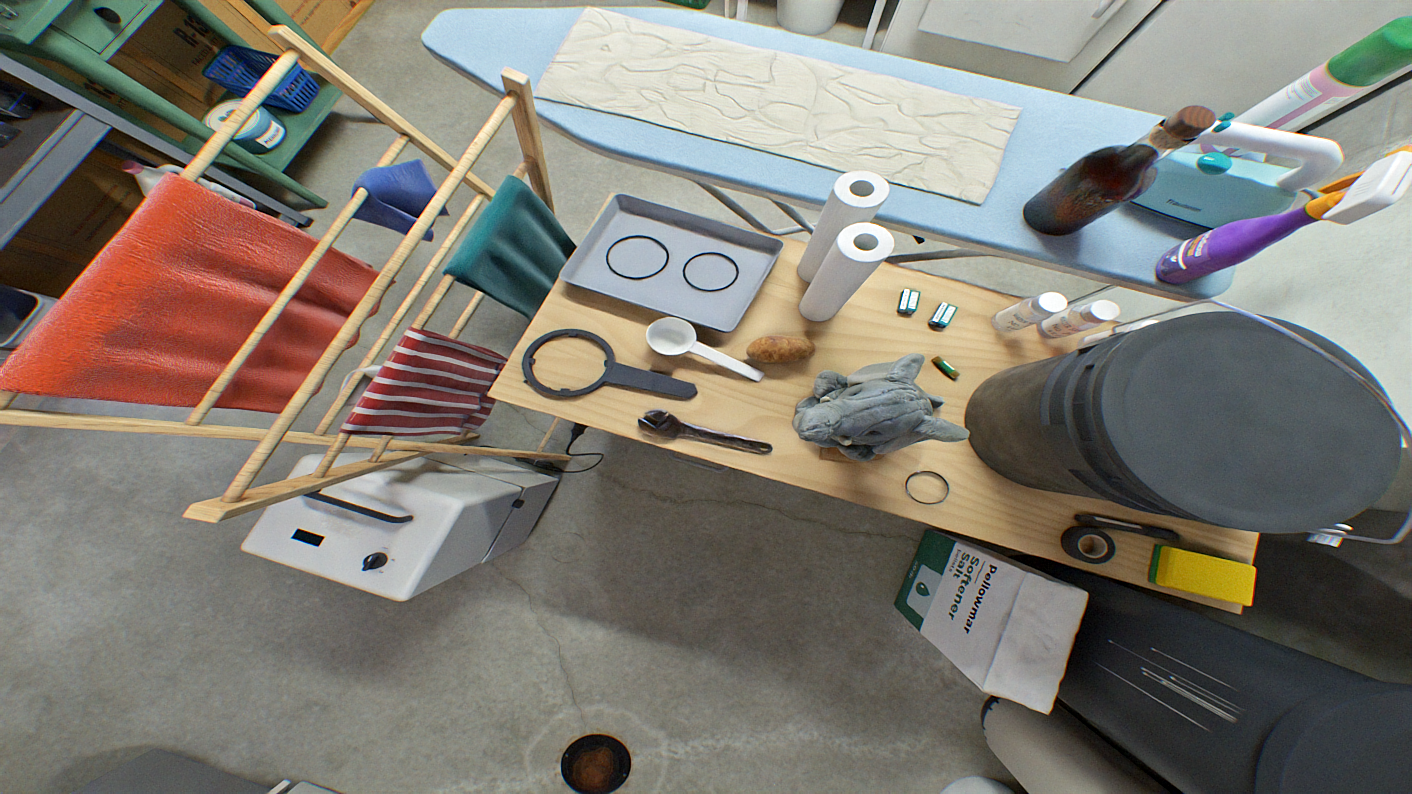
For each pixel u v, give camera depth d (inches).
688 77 28.77
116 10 41.08
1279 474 16.42
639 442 58.10
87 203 55.30
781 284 29.22
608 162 67.02
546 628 53.43
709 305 28.80
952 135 27.76
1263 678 27.40
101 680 52.43
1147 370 17.27
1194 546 25.68
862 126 27.93
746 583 54.41
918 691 51.86
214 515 17.46
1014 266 63.17
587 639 53.16
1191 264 23.92
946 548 49.26
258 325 25.98
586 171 66.70
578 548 55.35
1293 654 29.22
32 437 58.55
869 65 29.14
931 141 27.68
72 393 20.57
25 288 53.84
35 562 55.25
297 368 30.41
